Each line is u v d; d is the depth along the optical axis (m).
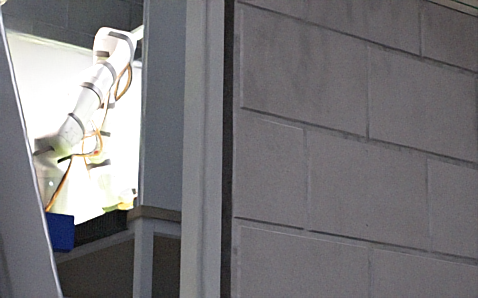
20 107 0.959
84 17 5.274
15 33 3.840
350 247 2.327
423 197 2.475
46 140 3.201
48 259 0.927
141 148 2.722
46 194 3.157
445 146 2.548
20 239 0.924
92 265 3.224
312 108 2.350
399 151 2.472
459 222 2.521
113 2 5.383
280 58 2.330
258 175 2.233
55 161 3.265
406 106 2.506
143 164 2.695
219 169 2.182
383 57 2.499
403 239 2.415
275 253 2.216
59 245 0.962
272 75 2.308
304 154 2.318
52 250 0.932
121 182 3.966
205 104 2.214
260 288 2.177
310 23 2.403
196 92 2.224
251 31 2.302
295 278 2.230
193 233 2.150
